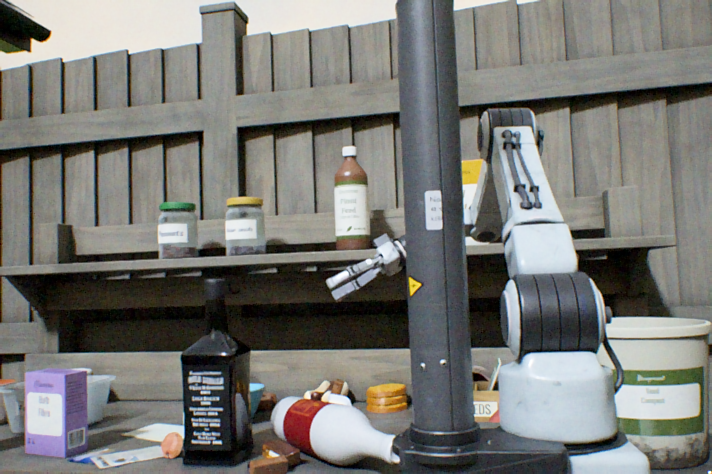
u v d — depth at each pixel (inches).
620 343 31.58
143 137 61.78
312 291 52.52
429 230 19.77
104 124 62.23
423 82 20.08
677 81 50.95
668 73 51.14
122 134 61.72
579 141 53.53
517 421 20.27
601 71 52.28
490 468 18.62
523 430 20.07
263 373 53.03
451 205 19.88
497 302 54.20
